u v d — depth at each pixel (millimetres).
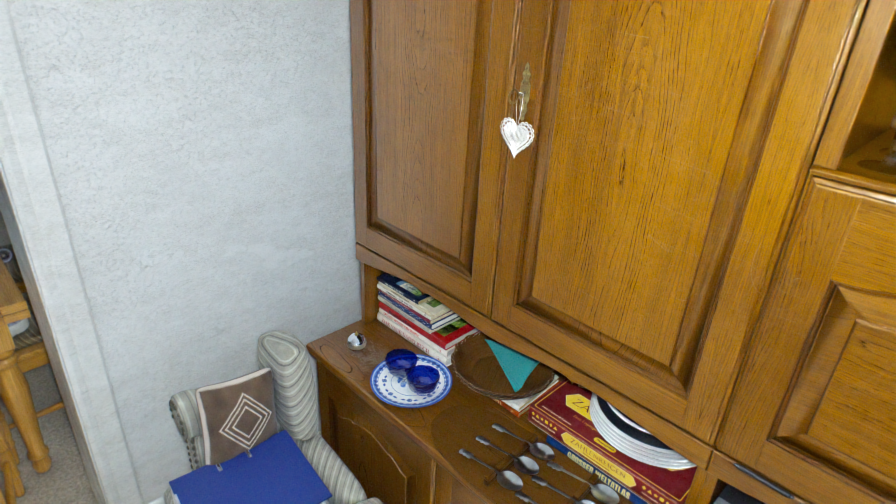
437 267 1470
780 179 833
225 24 1562
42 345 2092
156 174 1574
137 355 1722
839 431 875
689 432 1073
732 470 1029
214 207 1728
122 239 1572
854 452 868
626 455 1296
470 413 1500
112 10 1368
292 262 2004
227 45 1586
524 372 1544
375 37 1399
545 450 1378
